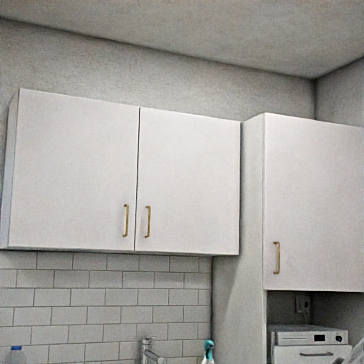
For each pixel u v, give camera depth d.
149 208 2.292
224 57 2.837
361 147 2.607
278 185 2.393
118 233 2.262
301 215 2.421
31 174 2.152
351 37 2.577
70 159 2.221
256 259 2.374
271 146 2.405
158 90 2.732
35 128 2.181
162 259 2.615
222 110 2.866
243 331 2.420
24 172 2.142
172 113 2.433
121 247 2.260
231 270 2.556
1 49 2.449
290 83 3.065
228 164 2.515
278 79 3.035
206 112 2.826
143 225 2.311
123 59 2.677
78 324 2.419
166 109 2.736
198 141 2.467
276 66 2.945
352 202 2.544
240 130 2.591
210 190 2.460
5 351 2.289
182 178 2.412
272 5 2.285
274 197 2.377
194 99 2.807
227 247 2.458
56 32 2.559
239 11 2.341
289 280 2.353
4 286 2.318
